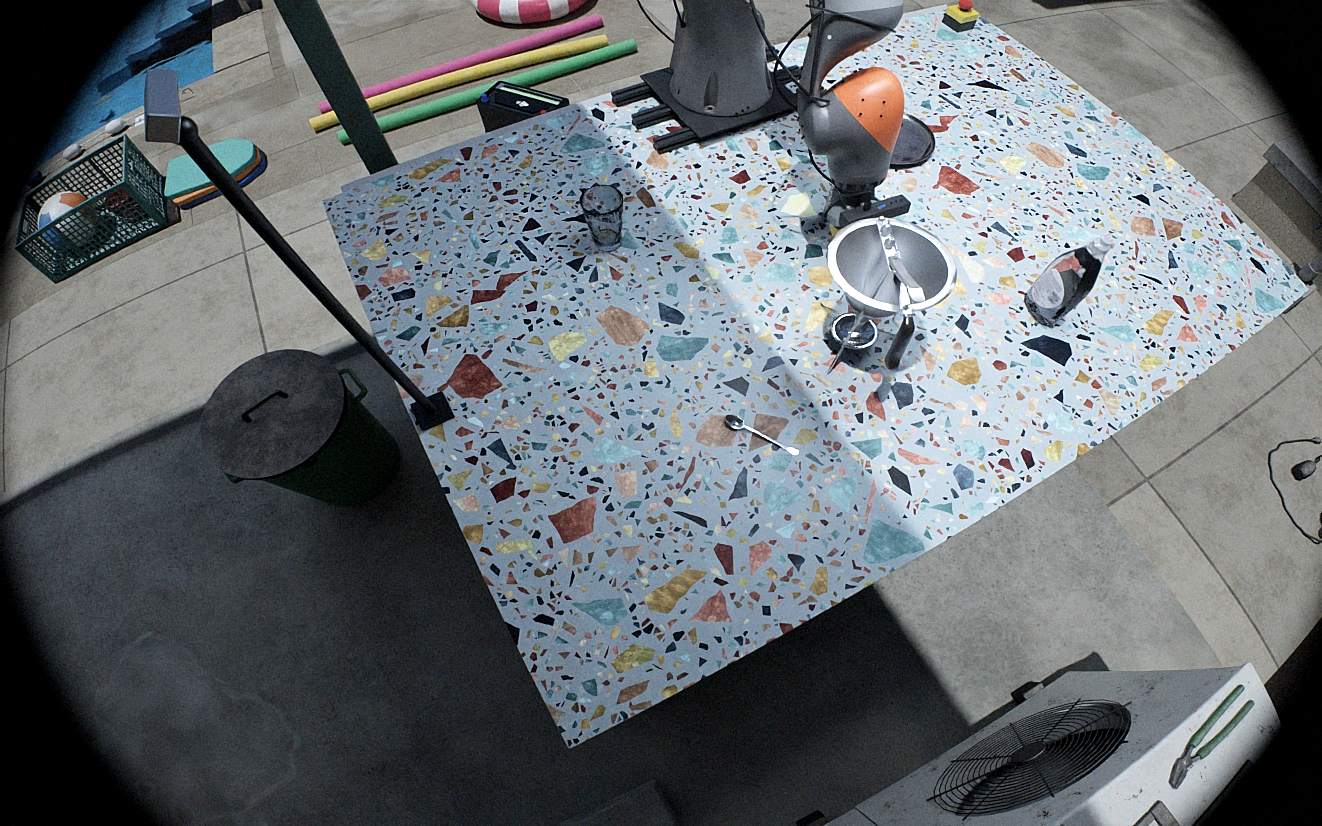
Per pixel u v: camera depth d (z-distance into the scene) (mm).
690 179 1289
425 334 1109
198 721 1486
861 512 962
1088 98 1461
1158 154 1370
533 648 868
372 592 1664
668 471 991
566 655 864
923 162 1322
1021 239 1224
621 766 1475
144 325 2077
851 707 1539
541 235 1216
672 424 1029
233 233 2274
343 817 1398
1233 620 1612
